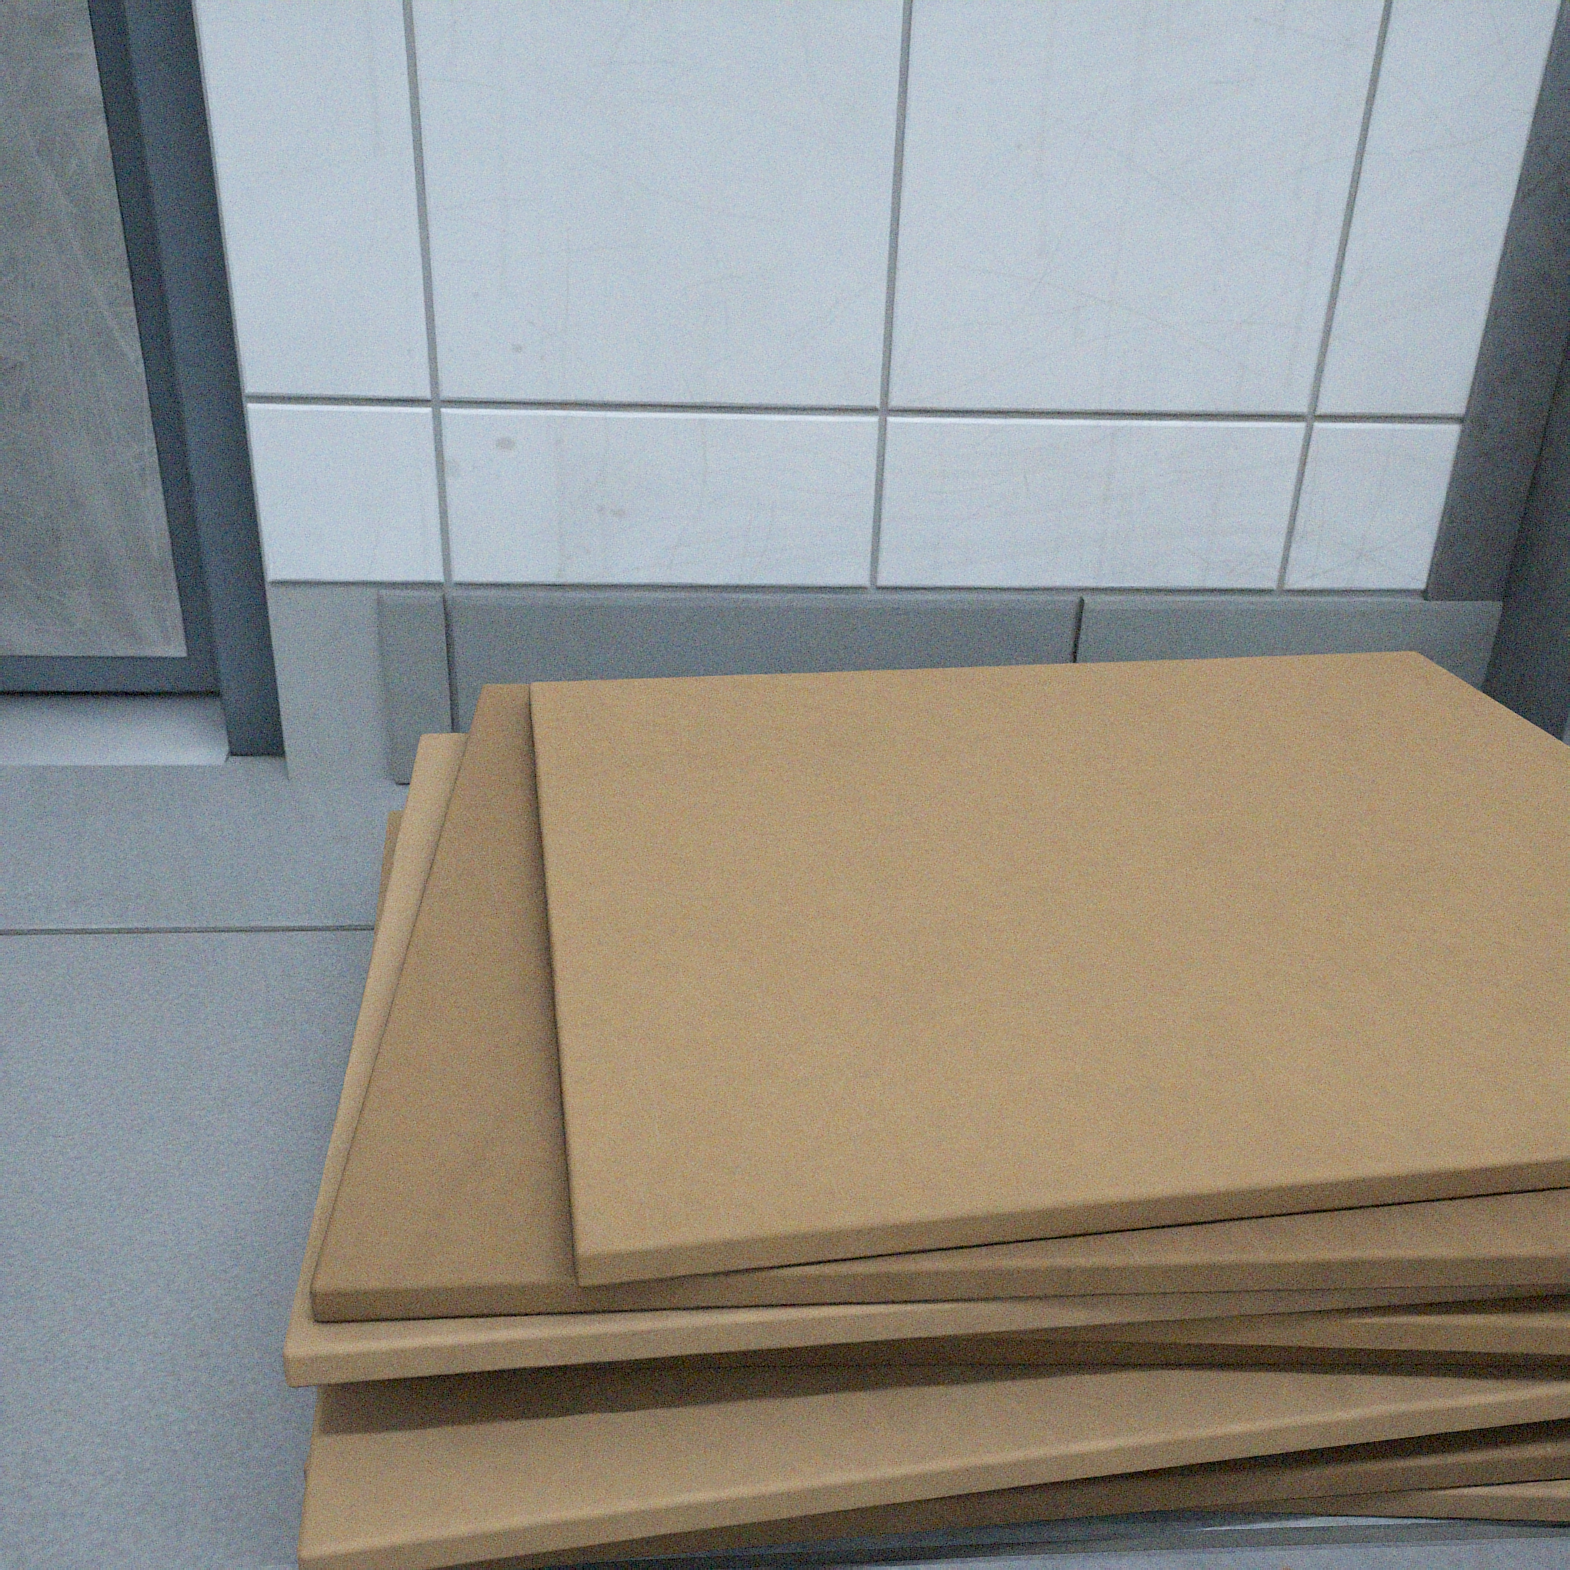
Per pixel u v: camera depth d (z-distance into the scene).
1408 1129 0.366
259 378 0.666
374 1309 0.326
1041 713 0.598
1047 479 0.712
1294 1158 0.355
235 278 0.648
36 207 0.716
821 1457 0.341
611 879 0.464
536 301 0.661
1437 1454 0.376
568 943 0.430
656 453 0.693
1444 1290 0.357
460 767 0.561
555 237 0.650
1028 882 0.472
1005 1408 0.355
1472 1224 0.353
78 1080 0.527
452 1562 0.324
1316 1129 0.365
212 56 0.613
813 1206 0.334
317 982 0.587
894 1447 0.344
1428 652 0.759
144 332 0.744
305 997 0.577
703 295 0.665
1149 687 0.628
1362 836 0.509
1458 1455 0.376
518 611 0.713
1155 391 0.699
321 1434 0.342
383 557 0.703
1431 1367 0.372
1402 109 0.656
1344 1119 0.369
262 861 0.673
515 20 0.615
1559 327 0.696
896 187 0.655
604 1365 0.360
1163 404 0.702
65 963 0.594
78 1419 0.399
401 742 0.736
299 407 0.672
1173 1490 0.367
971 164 0.651
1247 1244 0.344
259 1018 0.564
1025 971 0.424
